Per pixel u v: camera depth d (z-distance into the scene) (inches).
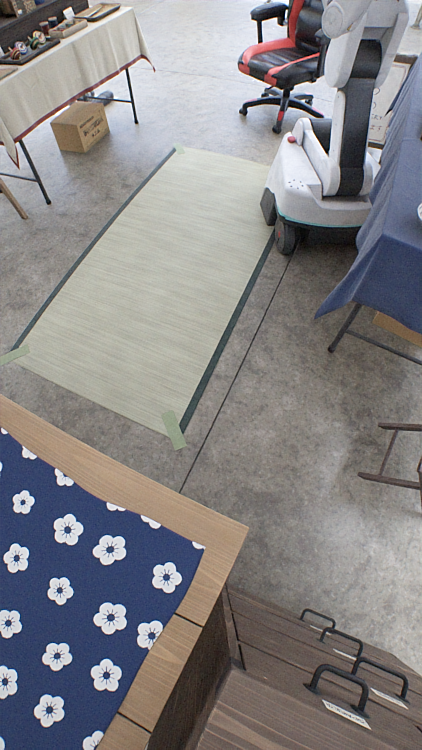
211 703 13.80
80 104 79.88
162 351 55.49
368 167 47.62
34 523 18.12
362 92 40.37
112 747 13.38
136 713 14.00
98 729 13.68
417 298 32.04
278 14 71.62
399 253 29.21
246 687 12.63
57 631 15.67
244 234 65.94
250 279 60.97
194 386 52.77
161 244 65.59
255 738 11.76
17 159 55.91
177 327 57.32
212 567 16.97
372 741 11.45
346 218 52.51
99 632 15.66
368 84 39.68
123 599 16.37
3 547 17.54
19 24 54.24
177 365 54.35
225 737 11.83
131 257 64.41
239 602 29.79
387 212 30.01
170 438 49.42
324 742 11.56
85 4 63.80
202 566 17.02
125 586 16.66
